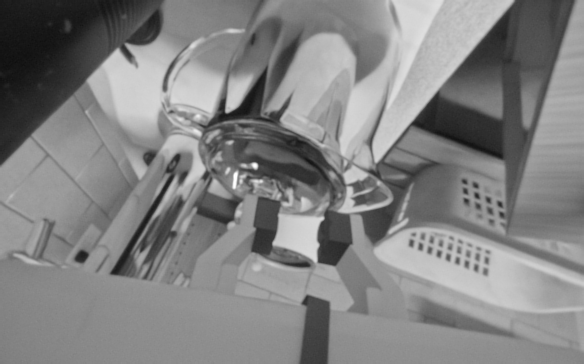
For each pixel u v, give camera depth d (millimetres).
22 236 549
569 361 93
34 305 74
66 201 625
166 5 258
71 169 605
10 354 67
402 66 236
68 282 79
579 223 577
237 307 83
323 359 75
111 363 69
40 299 75
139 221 318
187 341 75
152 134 452
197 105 359
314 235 360
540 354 93
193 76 320
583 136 428
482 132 1328
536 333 1051
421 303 1029
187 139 371
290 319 84
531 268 1008
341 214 126
